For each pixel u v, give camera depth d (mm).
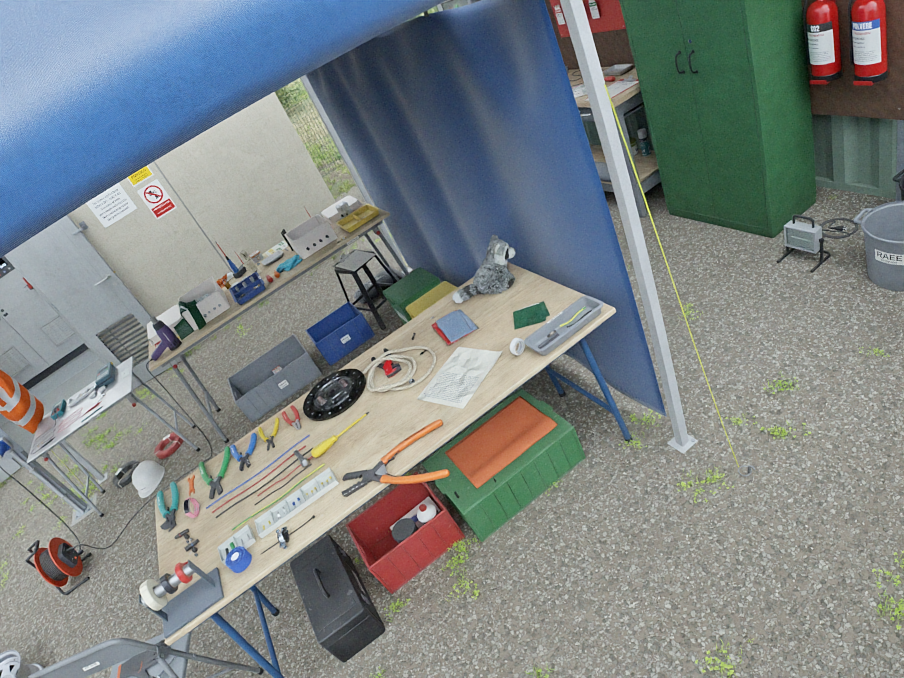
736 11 2436
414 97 2432
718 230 3372
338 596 2194
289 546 1666
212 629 2562
